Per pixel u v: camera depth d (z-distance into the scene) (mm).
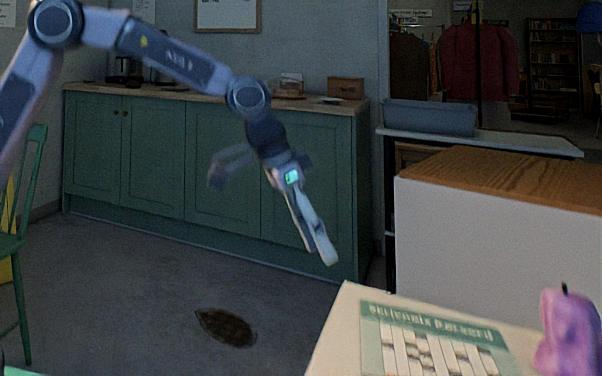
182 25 3653
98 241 2961
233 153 2792
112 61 3966
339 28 3077
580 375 678
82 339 1997
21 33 3159
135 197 3108
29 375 945
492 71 4052
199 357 1903
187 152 2933
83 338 2004
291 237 2593
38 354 1898
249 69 3362
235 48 3424
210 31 3514
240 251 2796
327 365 722
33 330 2051
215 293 2386
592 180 1667
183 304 2278
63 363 1849
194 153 2909
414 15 8025
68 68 3559
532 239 1451
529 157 2009
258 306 2282
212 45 3516
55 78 713
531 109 9396
